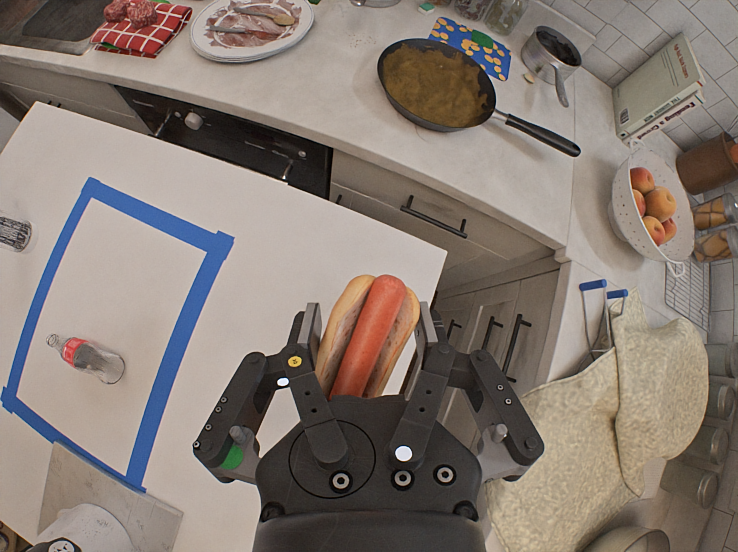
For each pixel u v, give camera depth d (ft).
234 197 1.598
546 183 1.744
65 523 0.933
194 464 1.316
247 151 2.225
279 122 1.592
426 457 0.311
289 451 0.319
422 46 1.674
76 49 1.437
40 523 1.006
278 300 1.540
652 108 1.604
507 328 2.252
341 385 0.551
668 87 1.451
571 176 1.799
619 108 1.995
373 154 1.616
